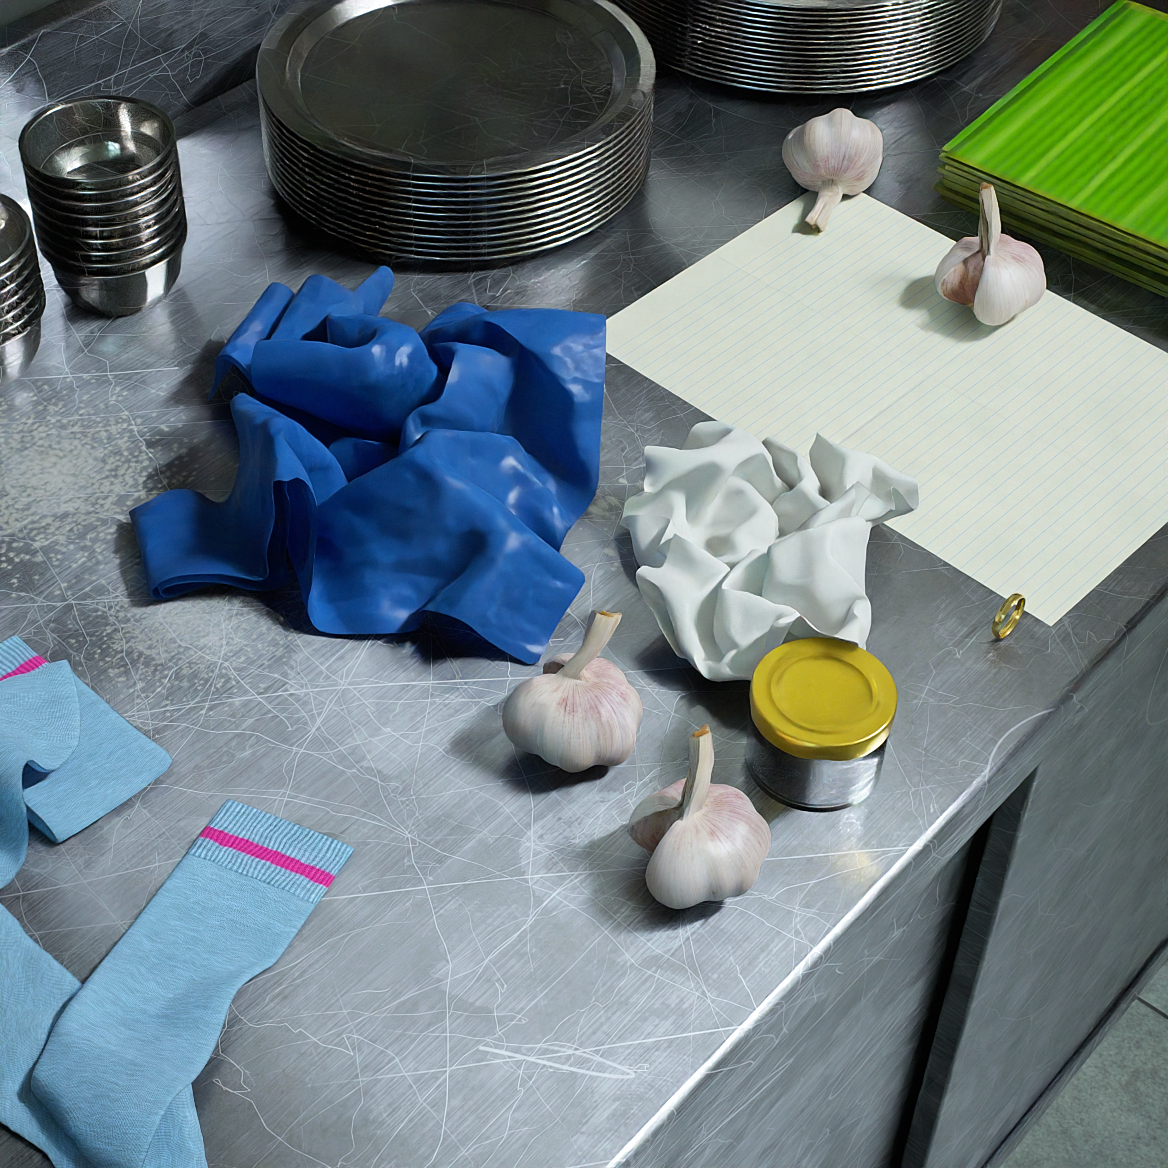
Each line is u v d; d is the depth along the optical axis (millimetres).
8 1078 765
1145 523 1002
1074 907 1295
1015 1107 1483
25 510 988
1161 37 1267
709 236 1158
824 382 1071
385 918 828
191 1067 763
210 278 1119
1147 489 1020
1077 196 1145
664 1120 770
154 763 871
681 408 1054
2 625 935
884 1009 1140
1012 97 1216
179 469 1011
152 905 825
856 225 1169
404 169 1084
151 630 935
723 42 1233
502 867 848
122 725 889
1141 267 1134
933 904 1110
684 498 984
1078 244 1147
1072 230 1145
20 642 921
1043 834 1131
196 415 1040
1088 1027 1559
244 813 859
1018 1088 1455
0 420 1033
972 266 1096
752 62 1239
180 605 947
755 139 1228
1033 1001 1341
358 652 929
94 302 1081
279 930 818
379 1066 781
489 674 922
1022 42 1314
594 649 859
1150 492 1018
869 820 870
